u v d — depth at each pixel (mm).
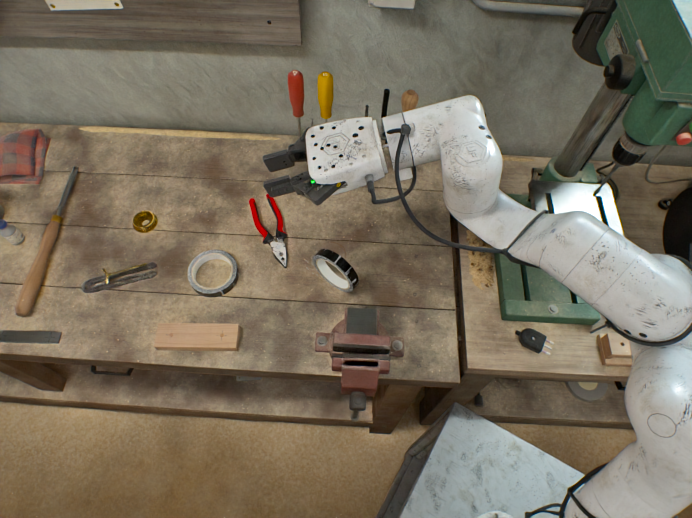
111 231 1056
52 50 1014
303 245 1046
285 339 941
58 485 1595
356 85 1058
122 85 1092
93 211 1082
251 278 1005
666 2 548
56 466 1624
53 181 1122
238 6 874
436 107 621
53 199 1097
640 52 588
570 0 855
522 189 1168
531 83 1023
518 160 1212
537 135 1157
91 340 933
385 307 978
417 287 1001
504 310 980
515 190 1167
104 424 1696
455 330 956
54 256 1023
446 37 939
